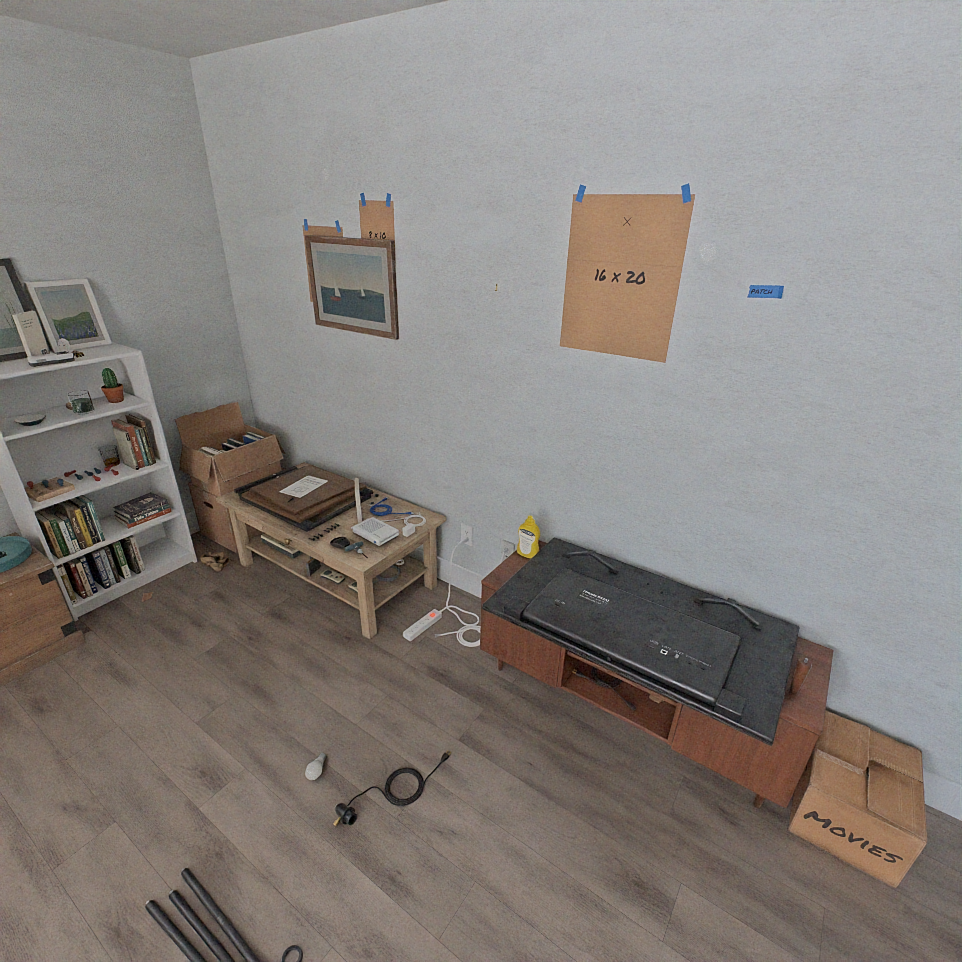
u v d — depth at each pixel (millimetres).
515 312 2098
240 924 1516
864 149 1362
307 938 1491
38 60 2177
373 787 1879
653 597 1996
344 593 2612
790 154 1448
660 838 1750
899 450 1551
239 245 2907
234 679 2299
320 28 2127
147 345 2809
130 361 2574
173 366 2947
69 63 2257
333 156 2327
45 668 2331
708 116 1521
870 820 1597
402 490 2877
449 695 2248
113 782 1879
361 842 1719
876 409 1547
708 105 1511
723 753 1773
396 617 2670
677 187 1628
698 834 1764
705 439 1857
